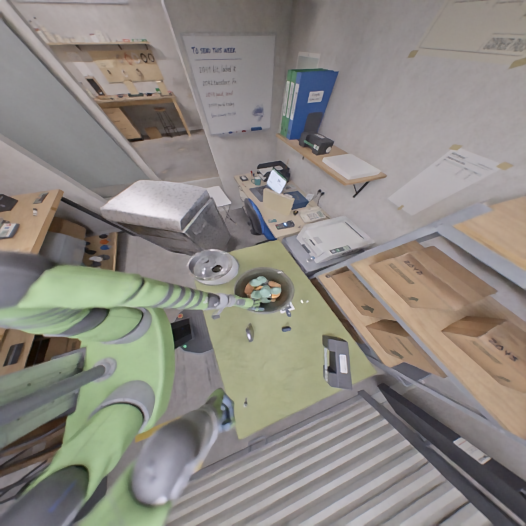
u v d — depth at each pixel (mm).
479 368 470
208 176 2881
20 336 729
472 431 767
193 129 4229
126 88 3192
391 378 1204
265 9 795
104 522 126
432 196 628
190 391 1160
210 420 233
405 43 521
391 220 827
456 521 517
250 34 850
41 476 265
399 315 563
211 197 1207
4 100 1342
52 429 814
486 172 485
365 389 1167
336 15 657
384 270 608
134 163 2143
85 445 304
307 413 1094
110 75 2971
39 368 391
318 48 782
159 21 2601
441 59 471
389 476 677
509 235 292
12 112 1416
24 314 190
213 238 1474
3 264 144
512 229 301
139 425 371
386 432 845
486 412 431
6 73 1225
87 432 320
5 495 811
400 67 555
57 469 274
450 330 510
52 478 255
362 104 714
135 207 1008
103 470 288
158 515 137
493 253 289
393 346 744
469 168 512
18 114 1438
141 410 391
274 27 857
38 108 1438
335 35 692
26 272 154
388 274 599
